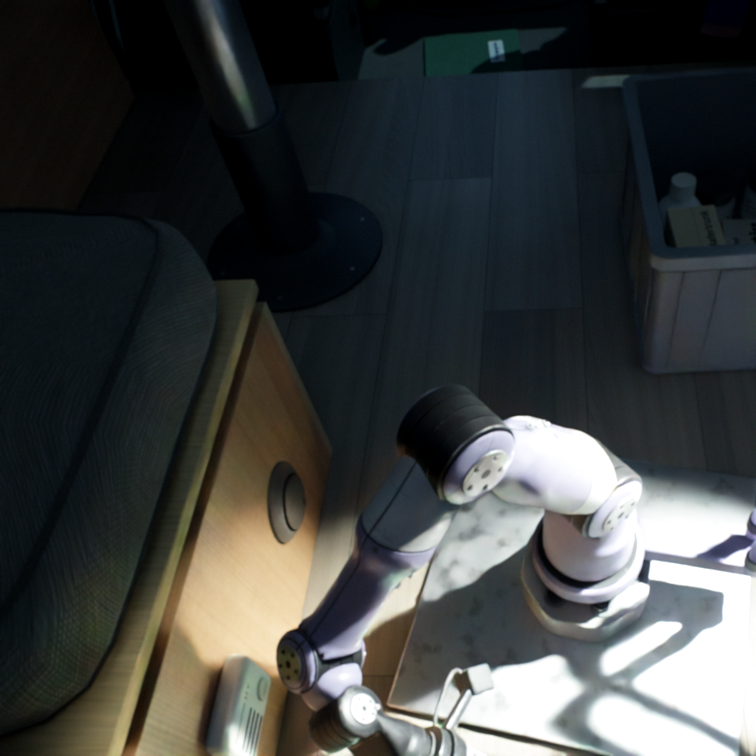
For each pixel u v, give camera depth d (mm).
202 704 624
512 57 1790
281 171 1068
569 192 1266
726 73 1037
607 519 649
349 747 547
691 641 812
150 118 1481
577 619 786
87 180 1368
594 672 800
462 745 556
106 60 1431
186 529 603
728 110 1082
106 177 1380
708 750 749
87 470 510
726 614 826
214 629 648
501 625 836
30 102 1220
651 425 987
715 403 1000
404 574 498
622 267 1157
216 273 1200
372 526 482
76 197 1335
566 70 1477
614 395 1019
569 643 820
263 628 756
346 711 512
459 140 1371
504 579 867
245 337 746
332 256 1195
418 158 1348
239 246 1226
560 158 1320
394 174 1327
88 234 635
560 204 1251
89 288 595
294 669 522
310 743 789
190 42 911
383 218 1261
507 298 1136
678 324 949
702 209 911
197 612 618
